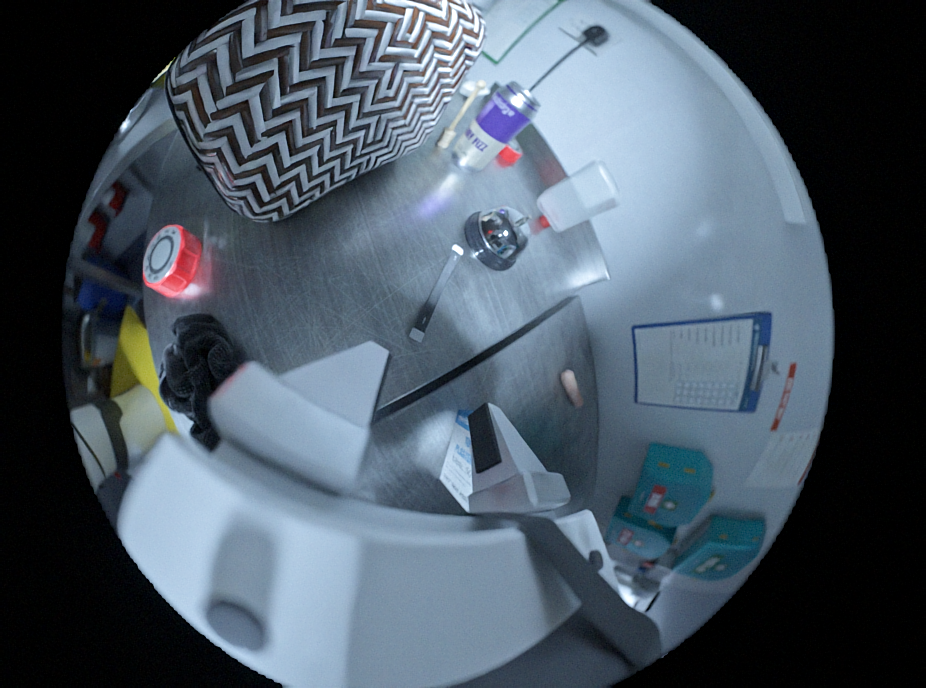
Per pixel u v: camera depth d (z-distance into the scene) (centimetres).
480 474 5.6
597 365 44.0
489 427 6.5
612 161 21.2
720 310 13.8
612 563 193.5
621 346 36.4
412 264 17.3
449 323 18.8
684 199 13.5
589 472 43.8
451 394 21.4
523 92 9.6
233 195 5.2
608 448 45.4
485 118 13.1
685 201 13.5
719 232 10.0
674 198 15.1
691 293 18.8
